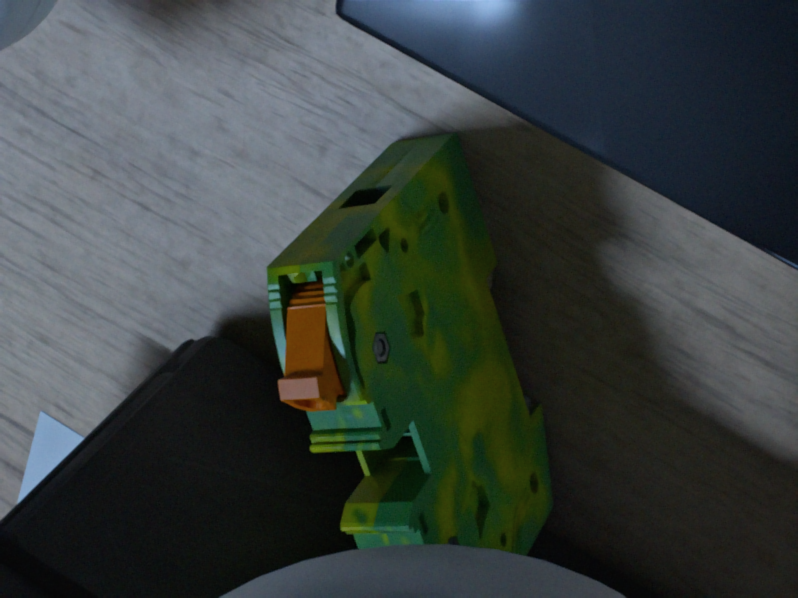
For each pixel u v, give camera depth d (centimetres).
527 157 32.3
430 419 30.5
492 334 33.3
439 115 32.7
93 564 31.1
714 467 34.1
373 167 32.2
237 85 34.6
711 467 34.1
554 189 32.4
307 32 33.1
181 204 37.0
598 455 35.3
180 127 35.9
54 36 36.2
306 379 27.8
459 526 31.2
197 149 36.0
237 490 33.9
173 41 34.7
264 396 36.5
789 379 32.2
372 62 32.8
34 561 30.7
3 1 25.3
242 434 35.3
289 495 34.3
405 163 31.8
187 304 38.6
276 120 34.6
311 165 34.8
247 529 33.1
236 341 38.5
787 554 34.4
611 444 35.0
